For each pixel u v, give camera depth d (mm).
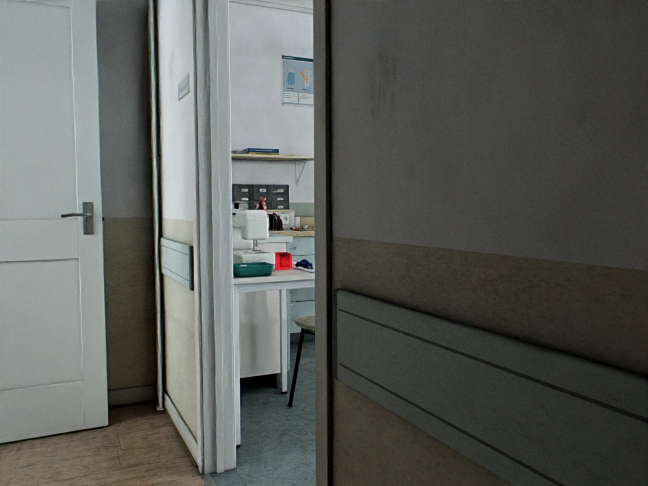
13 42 2545
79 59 2656
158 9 2902
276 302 3347
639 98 560
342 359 1116
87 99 2681
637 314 569
